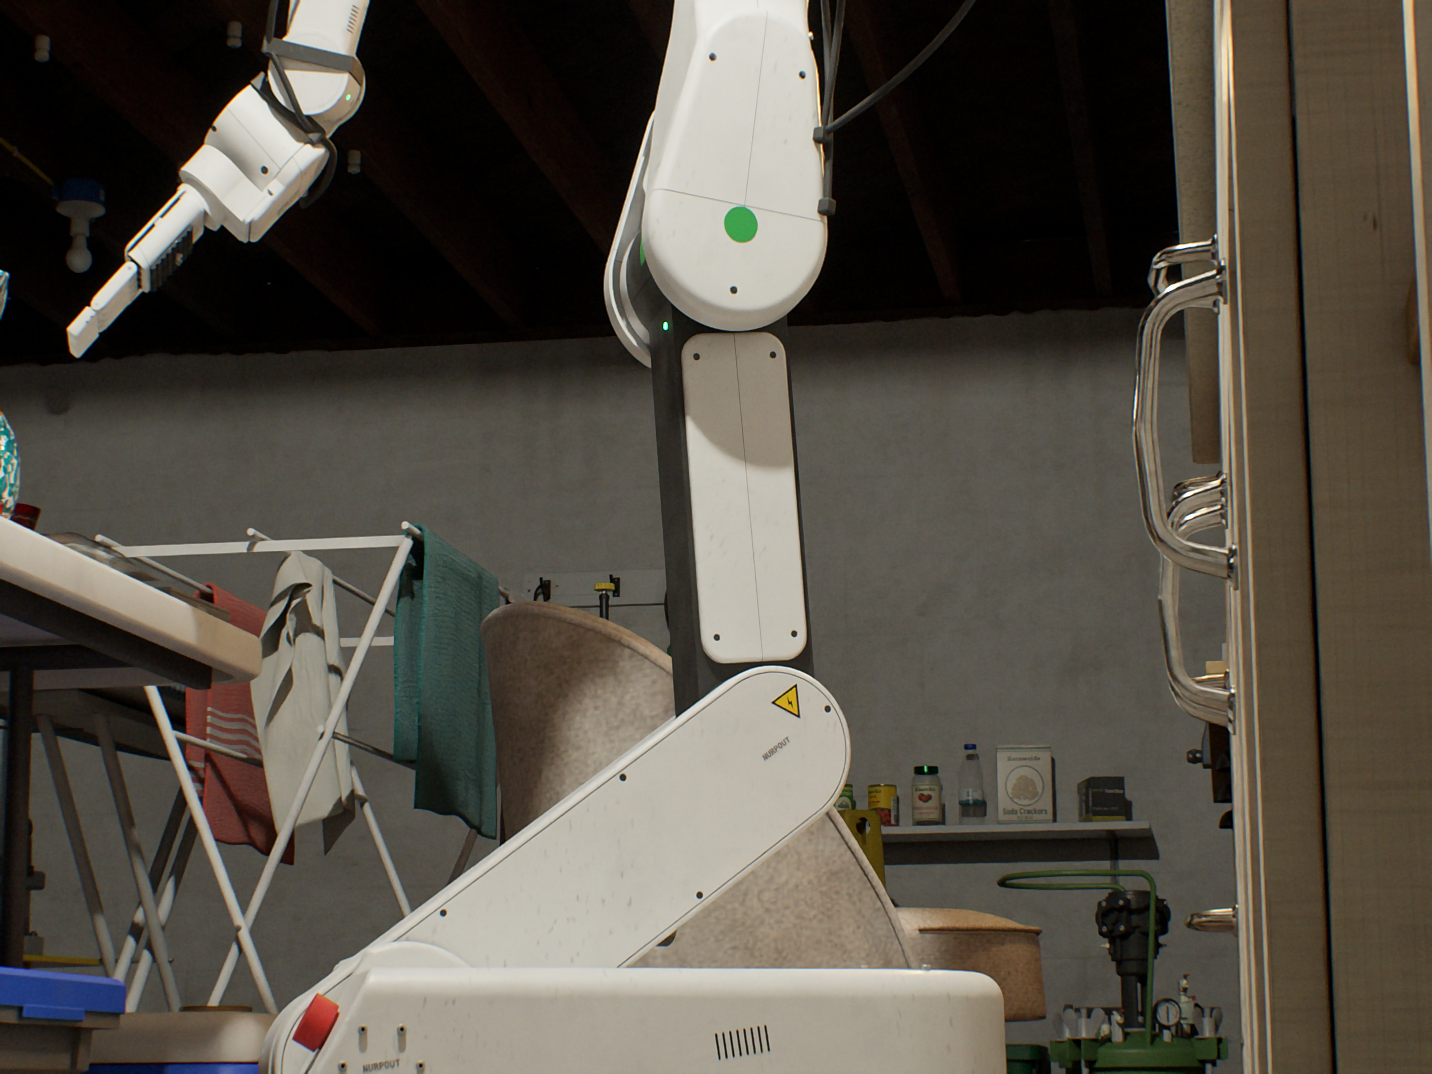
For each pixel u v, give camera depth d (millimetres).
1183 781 7371
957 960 3520
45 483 8077
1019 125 6901
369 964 2215
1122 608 7477
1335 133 882
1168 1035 4768
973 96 6700
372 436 7928
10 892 2945
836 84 6615
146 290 2735
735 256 2411
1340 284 873
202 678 3086
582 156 6818
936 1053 2182
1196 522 1863
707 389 2441
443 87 6620
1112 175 7281
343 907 7708
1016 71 6538
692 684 2421
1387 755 846
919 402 7670
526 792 3565
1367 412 865
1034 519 7559
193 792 3775
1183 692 1774
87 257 6712
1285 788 860
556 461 7820
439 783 3846
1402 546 856
